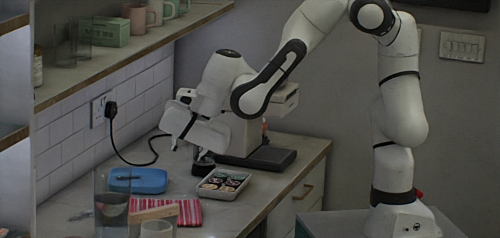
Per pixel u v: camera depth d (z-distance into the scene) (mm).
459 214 4382
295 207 4187
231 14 4476
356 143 4442
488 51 4211
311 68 4429
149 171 4001
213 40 4523
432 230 3680
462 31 4223
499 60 4206
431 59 4281
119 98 4165
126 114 4236
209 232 3587
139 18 3858
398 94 3520
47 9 3641
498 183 4310
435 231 3692
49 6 3650
